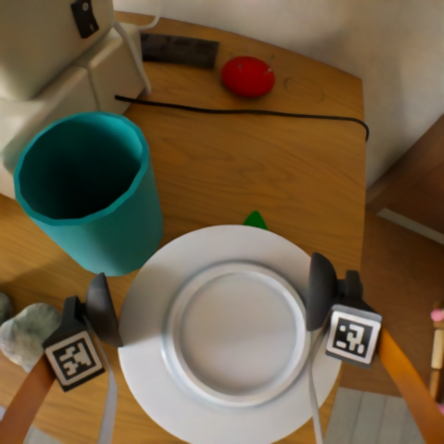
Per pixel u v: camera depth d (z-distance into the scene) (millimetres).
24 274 179
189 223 216
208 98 285
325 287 109
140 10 394
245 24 372
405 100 378
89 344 93
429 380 394
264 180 243
